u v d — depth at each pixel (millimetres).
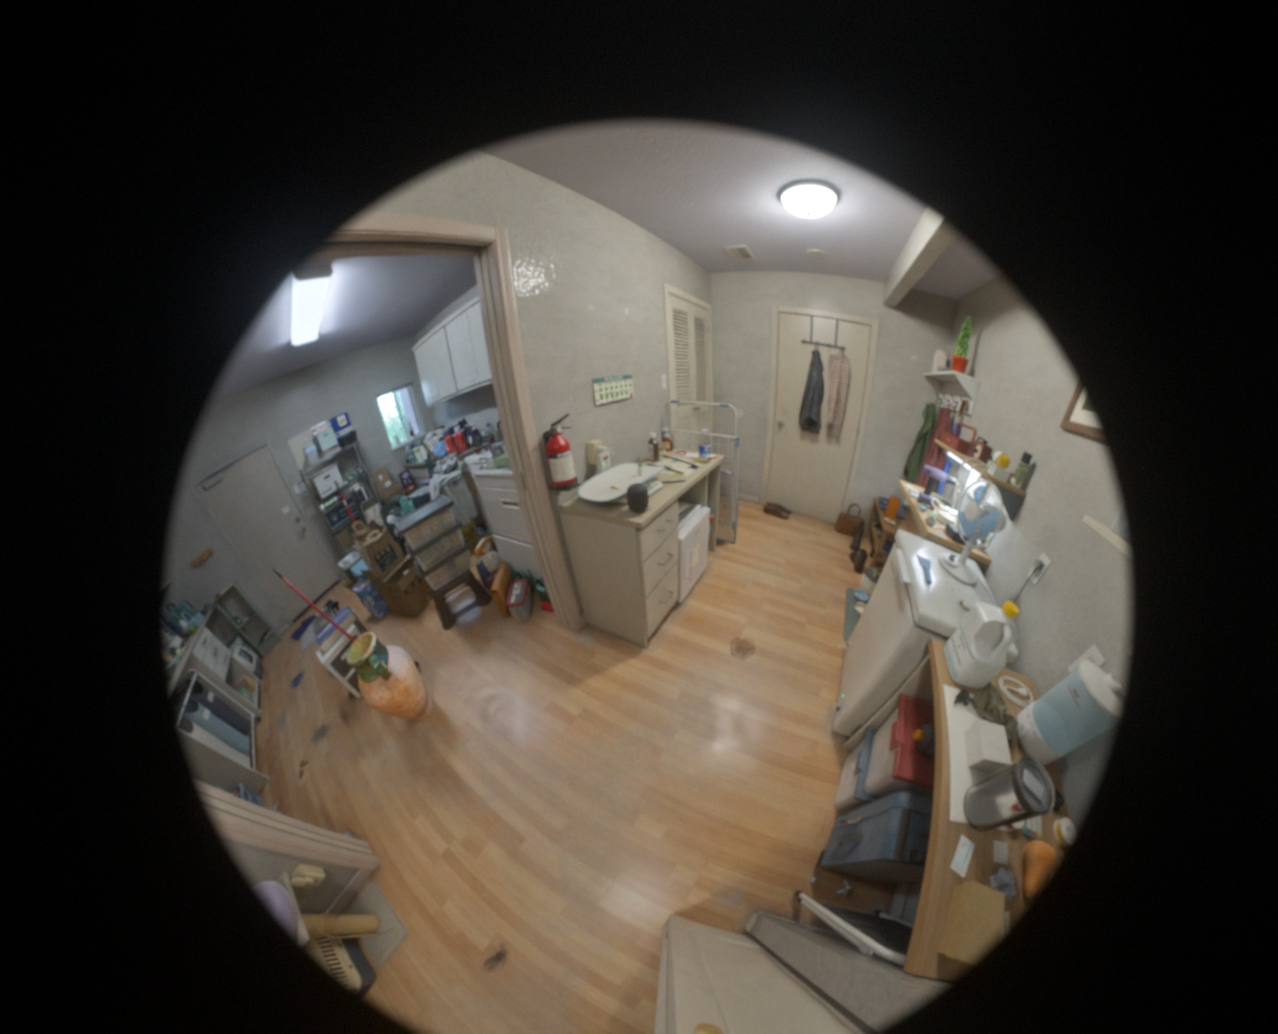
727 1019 159
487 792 1152
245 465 1196
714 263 1416
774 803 1075
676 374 1892
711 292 1782
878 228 515
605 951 649
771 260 1215
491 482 1728
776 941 470
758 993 237
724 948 480
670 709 1480
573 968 585
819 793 1067
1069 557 377
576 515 1377
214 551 1105
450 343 1819
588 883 871
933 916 207
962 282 594
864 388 1749
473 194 320
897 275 755
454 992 420
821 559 2317
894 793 623
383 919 561
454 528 1748
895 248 610
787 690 1493
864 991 154
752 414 2486
